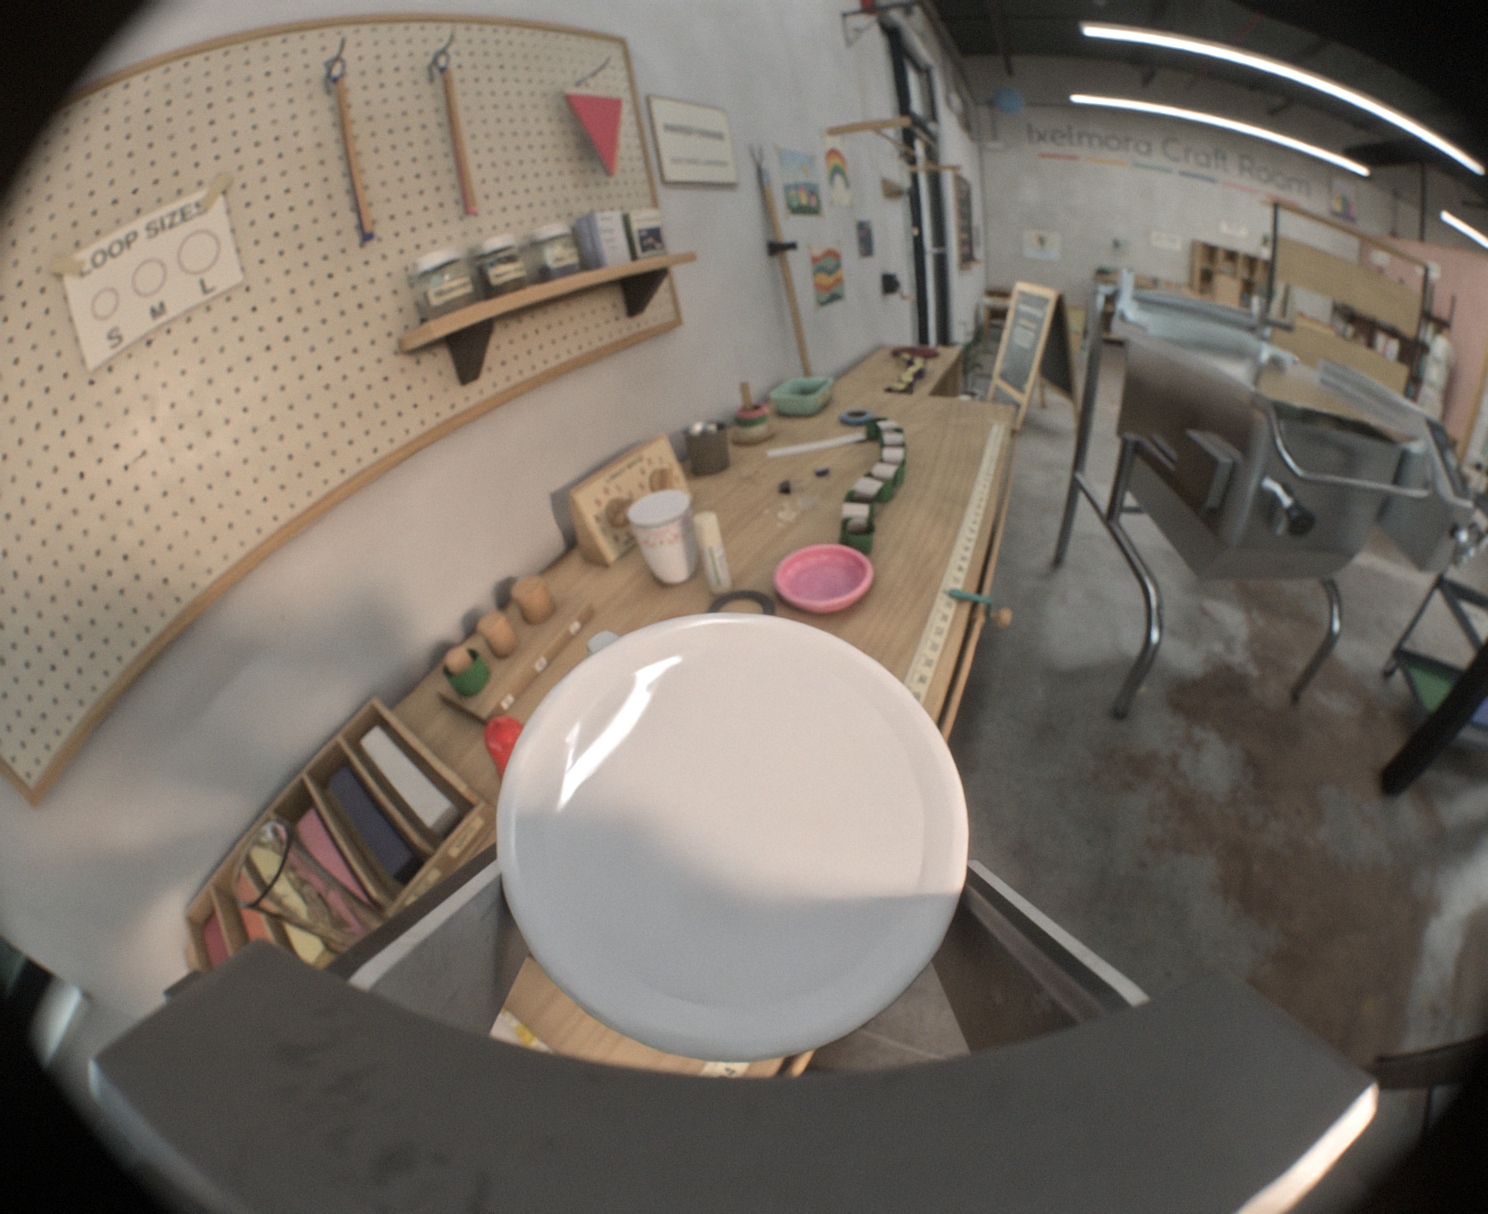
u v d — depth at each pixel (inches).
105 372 6.42
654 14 22.08
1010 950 2.14
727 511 33.29
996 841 41.53
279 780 17.00
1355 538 26.80
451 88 13.25
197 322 9.56
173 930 9.69
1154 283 132.70
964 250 145.81
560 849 2.85
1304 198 90.08
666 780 3.24
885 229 71.70
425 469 22.77
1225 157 105.52
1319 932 21.08
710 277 39.22
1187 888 31.53
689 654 3.90
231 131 6.52
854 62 50.95
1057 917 34.13
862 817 3.18
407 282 17.77
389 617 22.50
